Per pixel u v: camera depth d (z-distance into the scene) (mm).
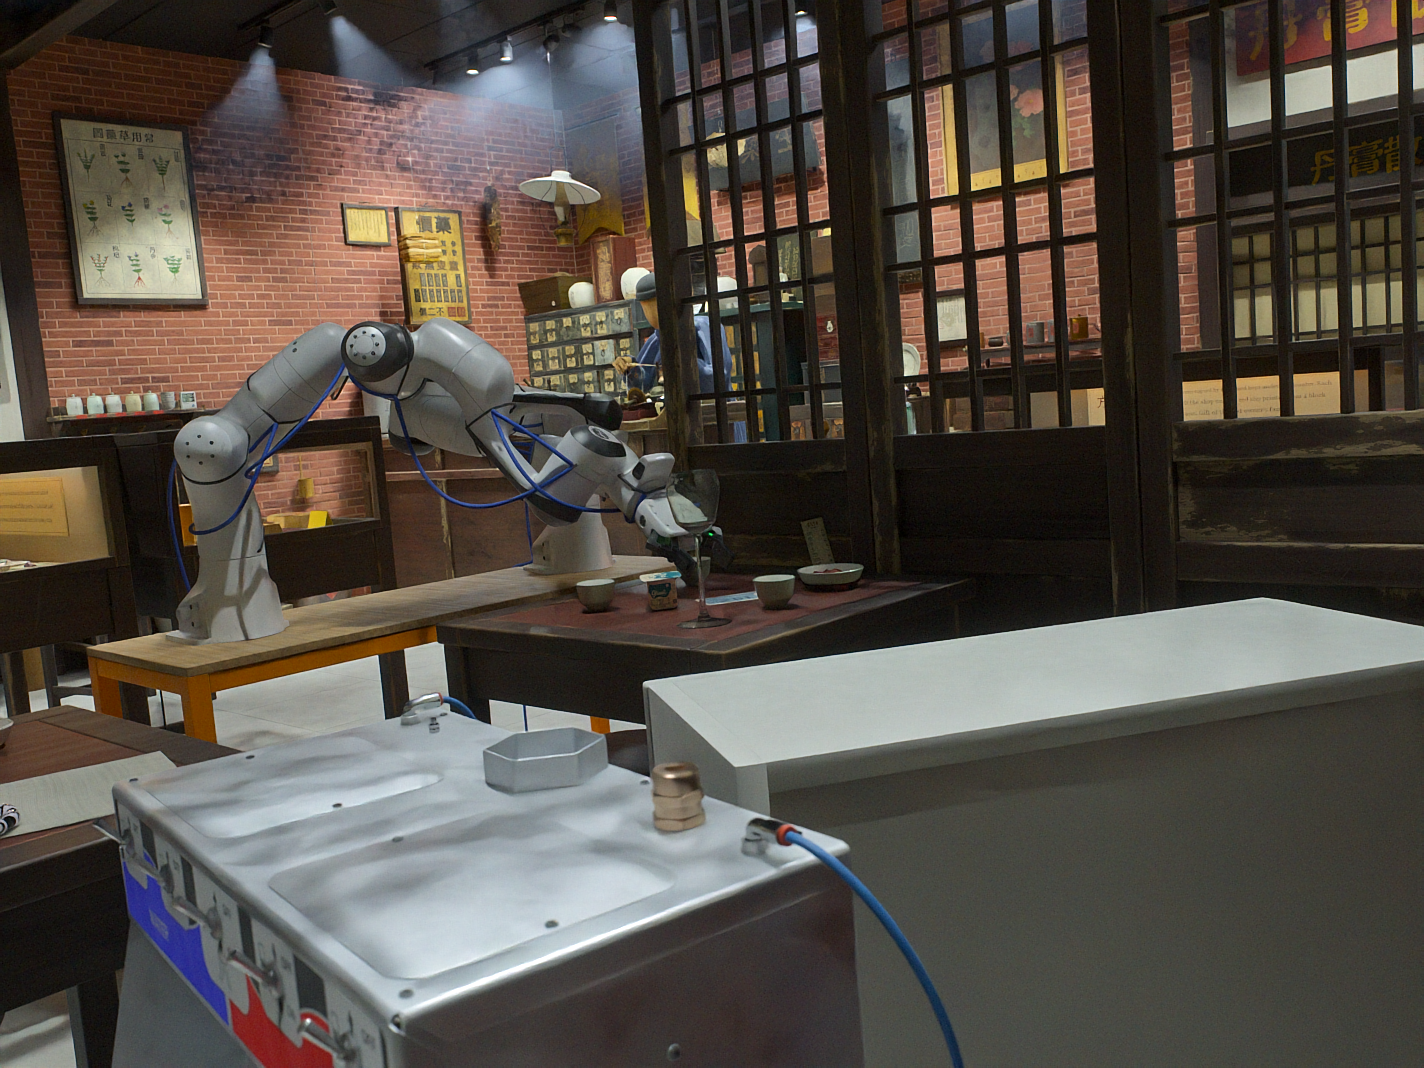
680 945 537
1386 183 5099
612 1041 518
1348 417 1713
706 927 545
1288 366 1770
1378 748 1154
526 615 2012
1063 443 2000
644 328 7411
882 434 2223
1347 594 1759
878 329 2200
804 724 1084
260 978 561
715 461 2509
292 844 661
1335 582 1753
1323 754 1139
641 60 2491
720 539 2115
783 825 579
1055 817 1072
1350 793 1150
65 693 4860
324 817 703
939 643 1378
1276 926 1141
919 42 2108
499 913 545
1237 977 1135
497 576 2765
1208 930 1123
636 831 639
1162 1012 1117
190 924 688
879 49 2172
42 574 2542
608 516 5895
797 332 6912
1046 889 1076
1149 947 1108
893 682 1213
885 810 1031
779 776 985
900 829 1036
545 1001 497
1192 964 1121
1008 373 2065
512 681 1917
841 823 1021
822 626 1736
